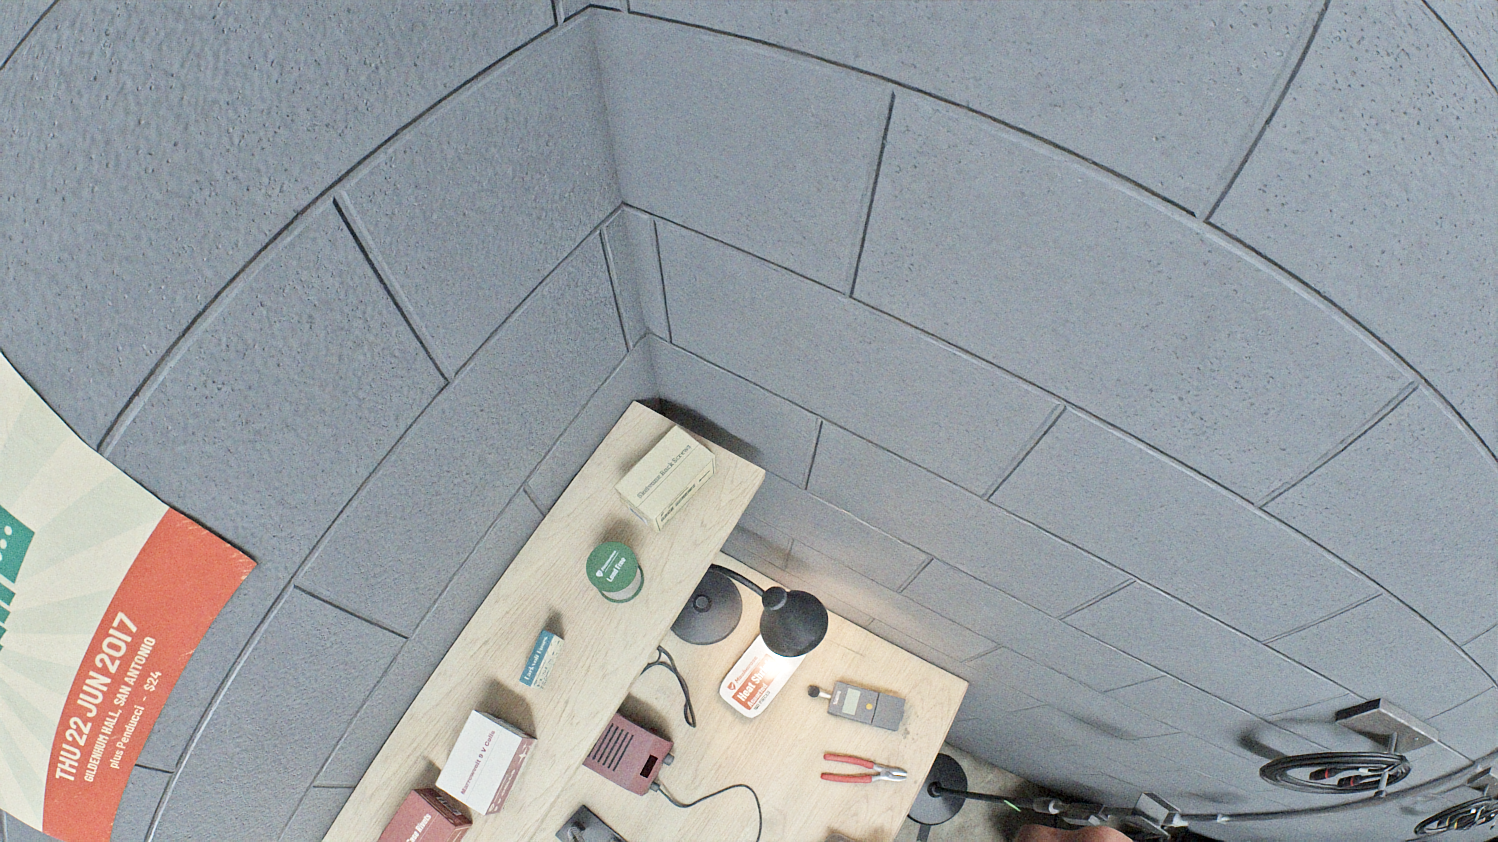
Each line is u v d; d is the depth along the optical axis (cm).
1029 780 182.6
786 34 34.7
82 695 19.8
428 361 43.2
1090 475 51.5
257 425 30.7
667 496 68.2
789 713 116.9
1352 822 78.1
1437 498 27.6
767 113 40.6
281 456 33.4
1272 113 21.9
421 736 57.6
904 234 43.0
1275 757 74.0
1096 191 32.0
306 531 37.7
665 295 66.2
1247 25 19.5
